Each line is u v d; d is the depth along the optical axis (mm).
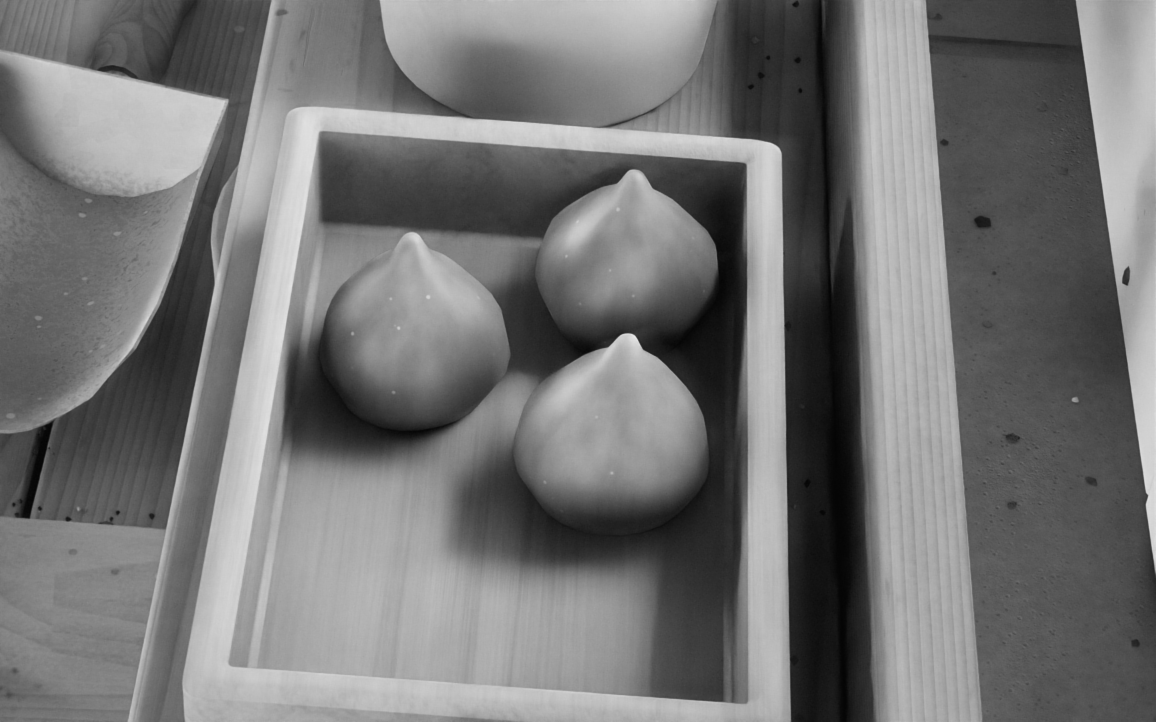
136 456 953
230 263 660
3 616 877
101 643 872
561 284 616
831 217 680
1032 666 843
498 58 681
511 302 645
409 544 589
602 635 575
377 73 714
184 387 979
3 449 952
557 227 624
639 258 610
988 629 853
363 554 587
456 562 586
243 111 1088
